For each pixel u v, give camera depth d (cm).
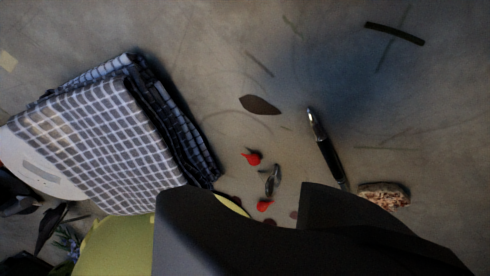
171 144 27.2
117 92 23.4
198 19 24.0
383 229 9.5
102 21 26.4
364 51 22.4
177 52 26.4
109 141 27.0
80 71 30.7
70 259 62.4
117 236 35.3
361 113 25.7
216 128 31.1
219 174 34.3
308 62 23.9
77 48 28.9
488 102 22.8
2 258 72.7
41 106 26.3
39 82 33.1
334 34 22.1
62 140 28.0
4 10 28.3
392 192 28.6
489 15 19.5
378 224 10.1
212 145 32.9
